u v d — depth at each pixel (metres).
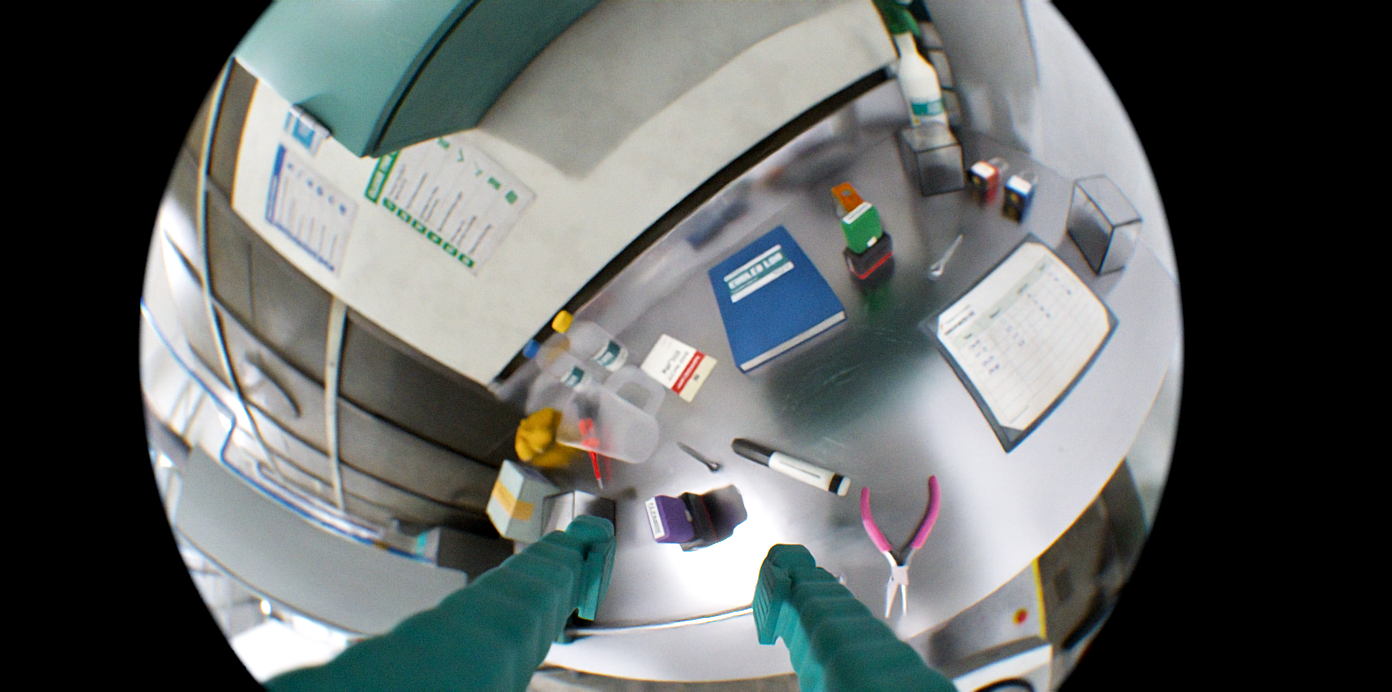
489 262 0.501
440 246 0.451
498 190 0.413
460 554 1.392
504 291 0.551
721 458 0.339
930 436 0.198
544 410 0.645
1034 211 0.157
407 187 0.357
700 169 0.453
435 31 0.090
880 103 0.337
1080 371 0.091
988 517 0.126
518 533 0.432
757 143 0.464
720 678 0.186
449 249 0.460
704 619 0.226
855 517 0.212
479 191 0.405
